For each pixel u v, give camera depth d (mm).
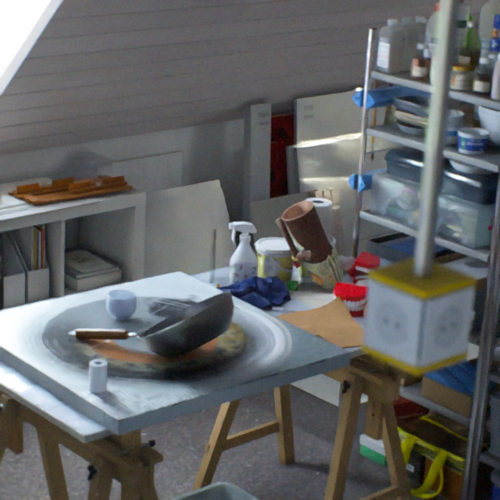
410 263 1663
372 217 4800
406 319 1597
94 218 5695
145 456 3634
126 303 3996
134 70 5315
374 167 6613
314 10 5570
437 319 1595
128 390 3572
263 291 4330
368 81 4698
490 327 4478
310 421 5352
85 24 4816
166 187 6050
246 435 4803
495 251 4413
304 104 6308
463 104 7293
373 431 4321
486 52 4596
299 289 4484
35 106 5207
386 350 1631
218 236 6060
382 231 6683
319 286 4520
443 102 1552
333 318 4228
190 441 5136
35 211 5143
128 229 5526
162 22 5065
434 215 1596
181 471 4908
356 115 6549
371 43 4656
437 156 1572
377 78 4666
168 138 6006
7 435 4026
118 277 5580
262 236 6164
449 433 4920
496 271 4417
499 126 4492
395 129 4737
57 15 4671
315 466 4996
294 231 4382
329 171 6418
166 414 3503
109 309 4012
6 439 4029
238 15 5298
